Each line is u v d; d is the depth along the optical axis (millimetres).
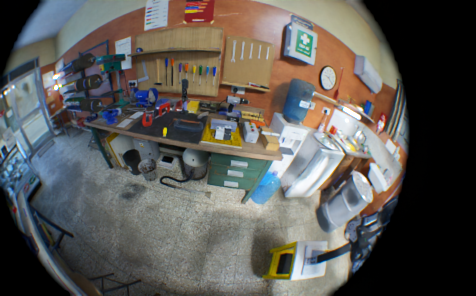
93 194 1054
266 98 1173
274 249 647
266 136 806
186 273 574
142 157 1667
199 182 1473
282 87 1064
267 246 755
